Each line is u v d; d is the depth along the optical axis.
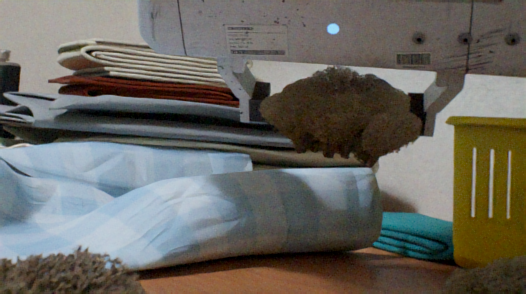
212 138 0.644
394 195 0.769
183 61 0.976
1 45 1.440
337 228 0.474
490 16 0.375
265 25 0.399
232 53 0.412
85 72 1.023
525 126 0.433
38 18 1.467
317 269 0.440
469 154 0.478
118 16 1.528
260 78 1.021
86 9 1.502
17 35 1.452
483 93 0.674
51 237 0.417
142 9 0.403
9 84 0.937
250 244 0.431
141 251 0.380
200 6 0.400
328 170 0.488
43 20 1.470
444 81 0.407
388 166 0.781
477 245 0.471
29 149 0.584
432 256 0.500
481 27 0.379
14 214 0.450
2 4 1.440
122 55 0.946
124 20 1.533
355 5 0.384
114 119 0.624
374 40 0.393
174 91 0.963
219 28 0.405
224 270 0.412
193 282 0.373
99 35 1.513
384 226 0.545
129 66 0.950
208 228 0.409
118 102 0.614
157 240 0.389
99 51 0.963
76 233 0.408
